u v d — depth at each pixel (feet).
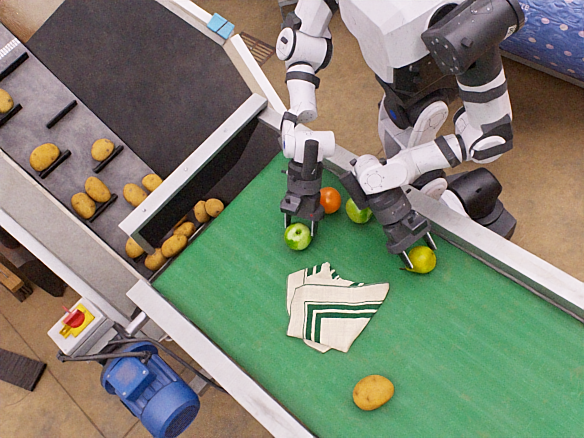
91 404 7.584
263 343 4.597
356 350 4.402
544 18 5.902
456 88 4.671
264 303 4.773
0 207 5.792
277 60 10.091
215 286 4.958
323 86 9.540
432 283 4.540
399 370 4.256
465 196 6.619
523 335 4.189
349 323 4.455
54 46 6.526
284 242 5.028
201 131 6.791
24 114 6.543
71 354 4.394
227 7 11.132
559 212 7.500
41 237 6.057
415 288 4.550
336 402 4.240
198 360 4.471
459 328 4.316
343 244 4.889
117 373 4.349
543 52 6.168
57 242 6.162
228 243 5.152
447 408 4.052
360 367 4.330
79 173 6.773
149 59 6.599
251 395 4.240
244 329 4.694
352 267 4.762
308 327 4.497
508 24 3.288
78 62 6.595
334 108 9.246
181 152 6.933
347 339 4.390
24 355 8.188
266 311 4.732
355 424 4.133
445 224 4.594
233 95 6.584
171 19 6.445
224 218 5.302
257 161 6.660
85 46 6.532
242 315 4.762
